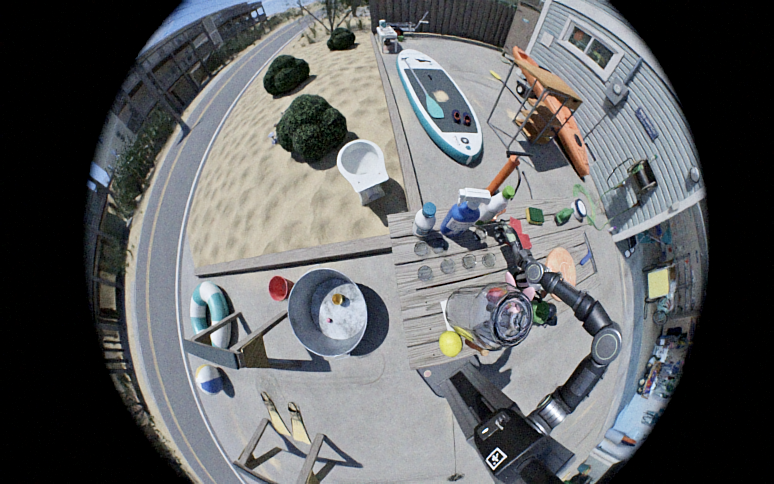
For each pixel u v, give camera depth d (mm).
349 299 1348
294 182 1641
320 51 2835
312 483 436
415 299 593
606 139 1175
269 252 1450
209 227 1532
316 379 1163
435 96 1795
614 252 1413
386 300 1353
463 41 3115
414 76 1950
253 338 798
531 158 1752
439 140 1626
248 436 821
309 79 2294
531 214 641
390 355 1239
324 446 936
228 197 1634
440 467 853
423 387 1159
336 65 2417
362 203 1518
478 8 1973
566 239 644
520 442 185
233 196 1633
